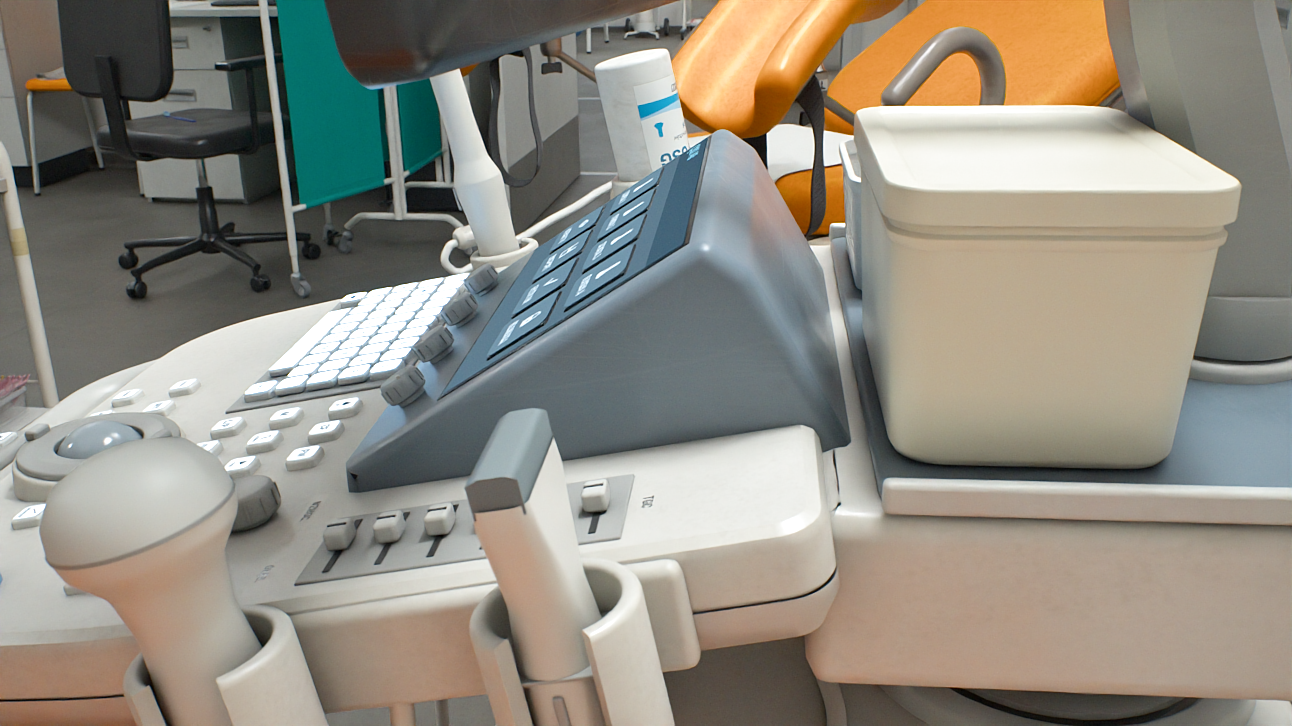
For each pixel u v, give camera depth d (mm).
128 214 4647
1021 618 482
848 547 478
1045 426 484
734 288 511
